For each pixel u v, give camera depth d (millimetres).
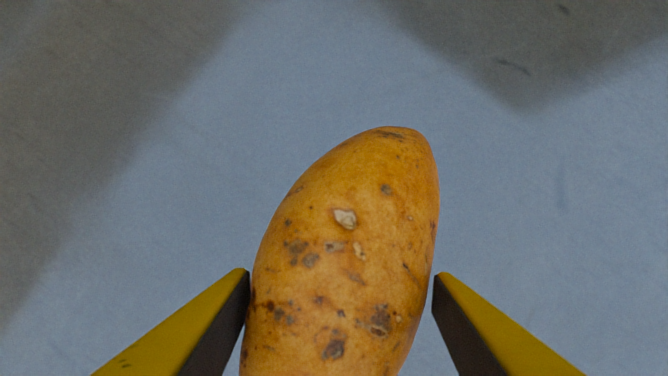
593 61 190
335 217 89
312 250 85
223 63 185
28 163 180
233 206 181
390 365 86
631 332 182
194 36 186
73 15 185
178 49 185
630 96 190
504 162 186
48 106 182
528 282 182
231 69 185
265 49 186
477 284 181
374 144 103
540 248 183
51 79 183
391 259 87
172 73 185
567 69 190
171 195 181
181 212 180
